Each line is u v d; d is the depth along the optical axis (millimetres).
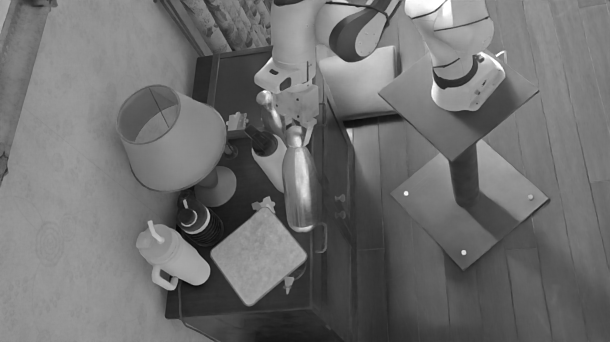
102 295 1534
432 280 2407
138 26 1869
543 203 2428
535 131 2586
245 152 1952
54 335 1345
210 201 1880
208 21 2070
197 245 1840
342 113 2793
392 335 2348
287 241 1770
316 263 1844
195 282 1749
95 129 1585
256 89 2046
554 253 2337
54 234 1382
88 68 1585
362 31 1156
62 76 1475
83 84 1556
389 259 2489
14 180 1278
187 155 1562
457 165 2182
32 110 1357
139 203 1759
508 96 1804
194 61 2251
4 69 1247
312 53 1230
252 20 2386
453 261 2420
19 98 1242
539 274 2316
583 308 2223
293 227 1527
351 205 2524
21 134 1314
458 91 1756
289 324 1894
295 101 1282
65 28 1508
